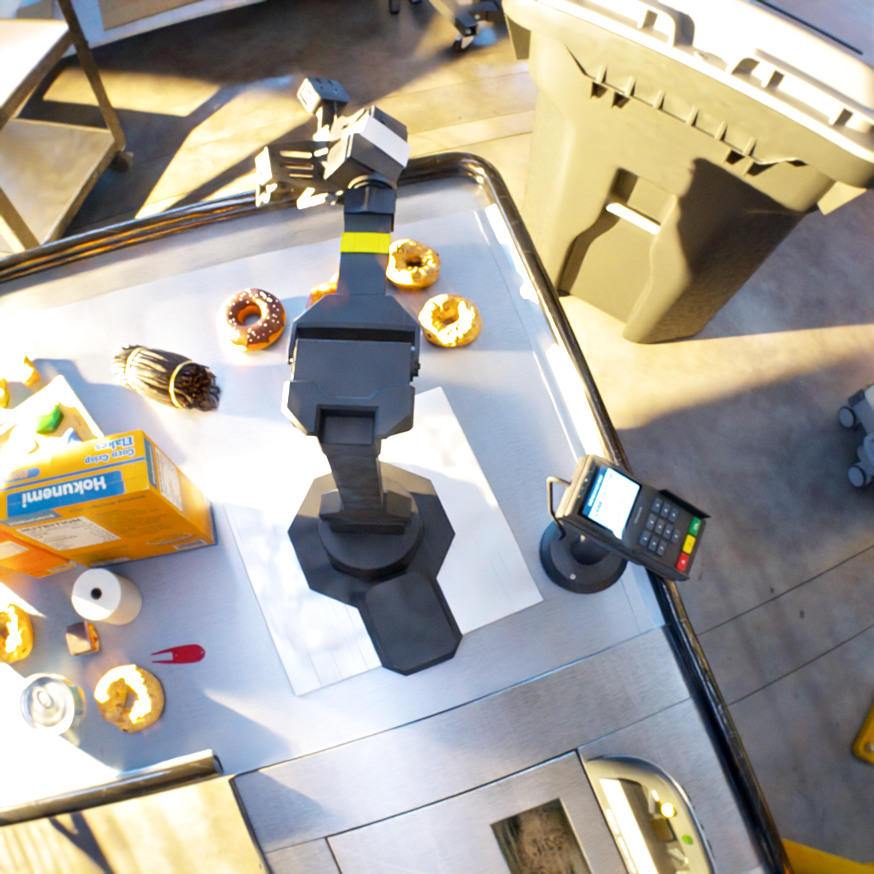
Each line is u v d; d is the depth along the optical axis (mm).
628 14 1094
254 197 1125
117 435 688
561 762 841
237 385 1029
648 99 1193
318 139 757
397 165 663
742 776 815
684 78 1108
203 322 1066
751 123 1107
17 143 2037
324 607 899
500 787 826
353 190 636
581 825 809
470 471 980
